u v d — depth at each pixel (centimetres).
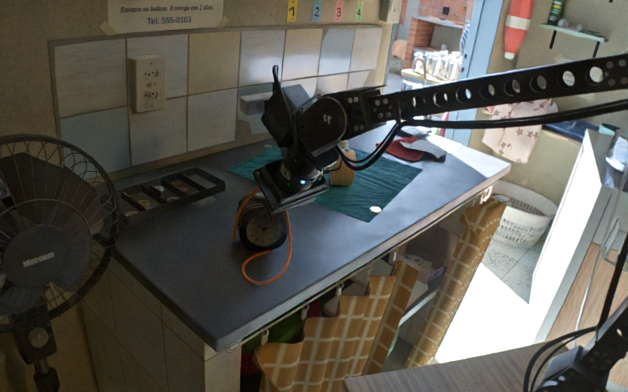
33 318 68.8
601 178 143.7
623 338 46.3
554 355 80.8
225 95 122.0
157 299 79.1
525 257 272.2
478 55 248.2
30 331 76.1
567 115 41.5
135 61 95.3
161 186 98.5
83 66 90.3
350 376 118.6
